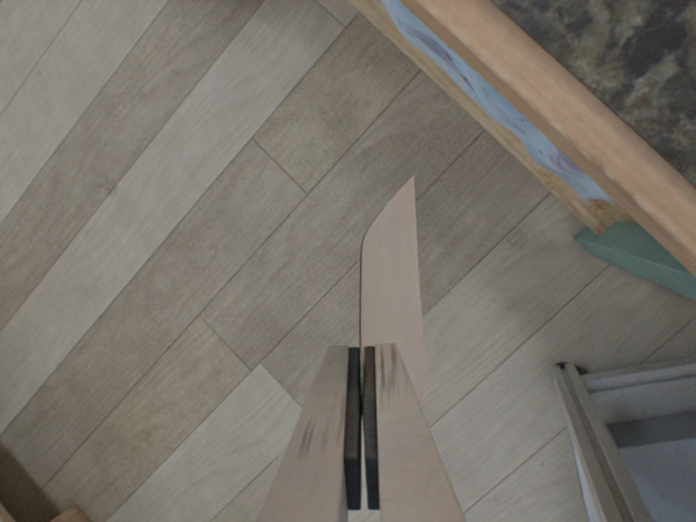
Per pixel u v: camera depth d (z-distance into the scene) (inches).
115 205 51.18
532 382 43.85
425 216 44.78
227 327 49.53
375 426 3.51
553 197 42.45
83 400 53.64
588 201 33.91
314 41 45.75
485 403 44.82
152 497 52.69
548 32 8.75
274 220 47.74
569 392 36.00
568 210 42.27
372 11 36.01
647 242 23.78
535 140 22.15
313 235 47.05
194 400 50.85
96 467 53.90
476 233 43.97
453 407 45.44
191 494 51.68
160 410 51.76
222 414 50.30
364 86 45.10
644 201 8.75
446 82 35.29
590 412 31.92
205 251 49.45
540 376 43.67
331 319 47.25
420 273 45.23
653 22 8.40
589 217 33.96
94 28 50.30
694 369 36.11
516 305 43.69
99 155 51.16
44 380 54.51
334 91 45.69
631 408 36.78
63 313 53.39
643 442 33.31
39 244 53.42
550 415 43.72
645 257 22.19
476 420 45.09
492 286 44.00
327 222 46.69
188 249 49.81
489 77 9.85
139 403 52.22
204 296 49.81
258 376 49.19
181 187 49.51
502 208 43.37
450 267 44.64
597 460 26.06
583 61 8.67
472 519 45.79
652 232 9.65
